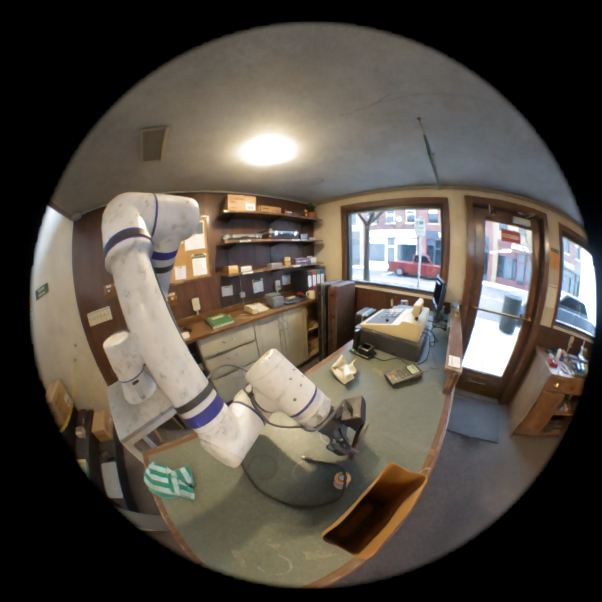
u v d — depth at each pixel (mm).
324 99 378
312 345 2435
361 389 654
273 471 329
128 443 227
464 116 207
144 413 376
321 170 1175
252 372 320
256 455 375
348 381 693
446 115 271
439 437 358
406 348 805
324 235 2289
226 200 1261
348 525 161
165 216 282
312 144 780
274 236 1671
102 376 679
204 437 229
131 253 198
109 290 756
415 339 773
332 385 692
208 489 224
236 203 1312
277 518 185
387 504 196
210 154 690
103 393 649
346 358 882
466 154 495
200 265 1409
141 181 602
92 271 589
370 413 528
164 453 279
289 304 1899
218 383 1367
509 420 673
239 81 201
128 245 186
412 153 733
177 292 1297
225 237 1363
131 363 422
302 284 2198
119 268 180
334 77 234
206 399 255
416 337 767
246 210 1401
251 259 1816
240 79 191
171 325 258
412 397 564
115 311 837
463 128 293
